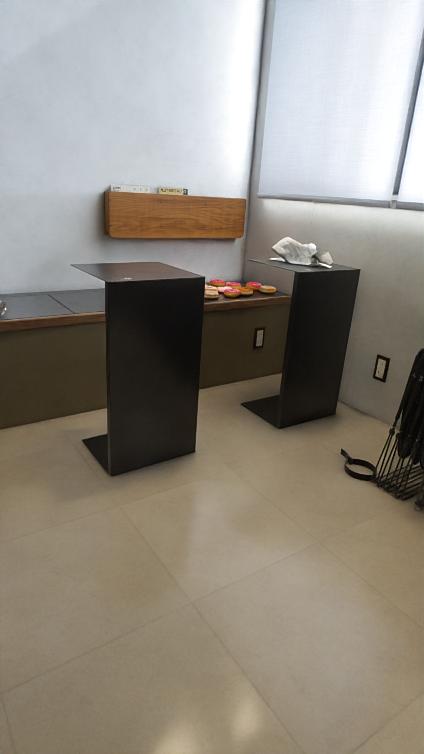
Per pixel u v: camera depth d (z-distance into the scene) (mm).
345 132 2129
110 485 1671
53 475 1706
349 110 2094
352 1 2001
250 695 1008
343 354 2206
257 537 1468
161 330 1628
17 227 2199
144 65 2266
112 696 988
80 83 2143
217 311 2404
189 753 898
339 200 2205
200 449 1939
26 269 2283
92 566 1316
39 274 2323
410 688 1045
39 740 903
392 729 961
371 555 1426
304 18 2220
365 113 2031
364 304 2271
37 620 1146
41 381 2017
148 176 2458
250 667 1067
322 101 2207
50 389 2052
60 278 2386
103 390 2196
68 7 2022
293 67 2319
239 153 2704
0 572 1276
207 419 2194
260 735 935
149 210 2454
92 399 2181
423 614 1234
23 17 1948
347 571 1359
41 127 2116
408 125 2081
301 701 1003
